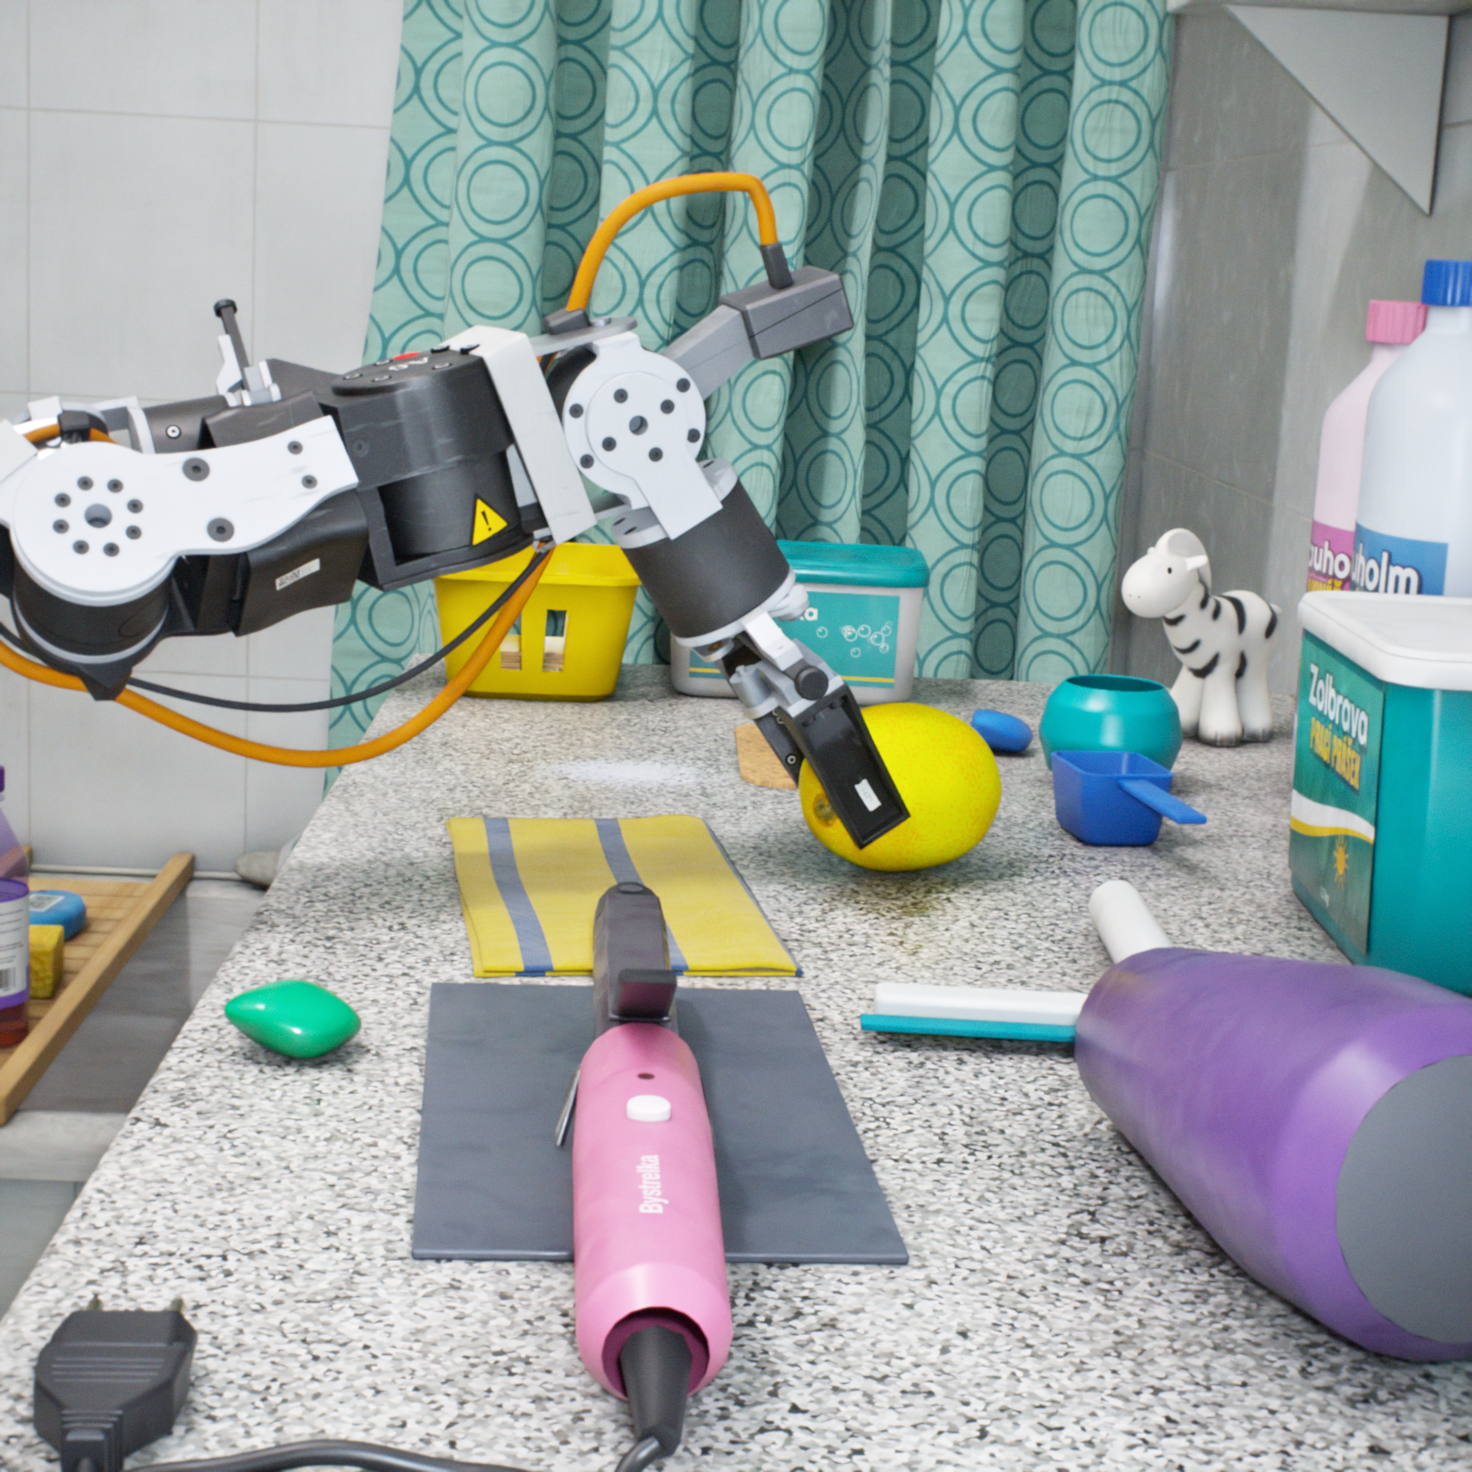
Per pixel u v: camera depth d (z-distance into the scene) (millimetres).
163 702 2333
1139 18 1602
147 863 2362
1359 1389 603
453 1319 615
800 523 1715
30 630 938
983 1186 723
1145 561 1374
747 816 1180
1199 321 2093
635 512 1030
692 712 1437
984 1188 721
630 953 771
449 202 1680
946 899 1046
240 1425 555
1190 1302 649
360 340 2276
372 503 945
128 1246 649
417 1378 583
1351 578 1166
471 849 1073
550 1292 634
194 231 2254
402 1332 607
